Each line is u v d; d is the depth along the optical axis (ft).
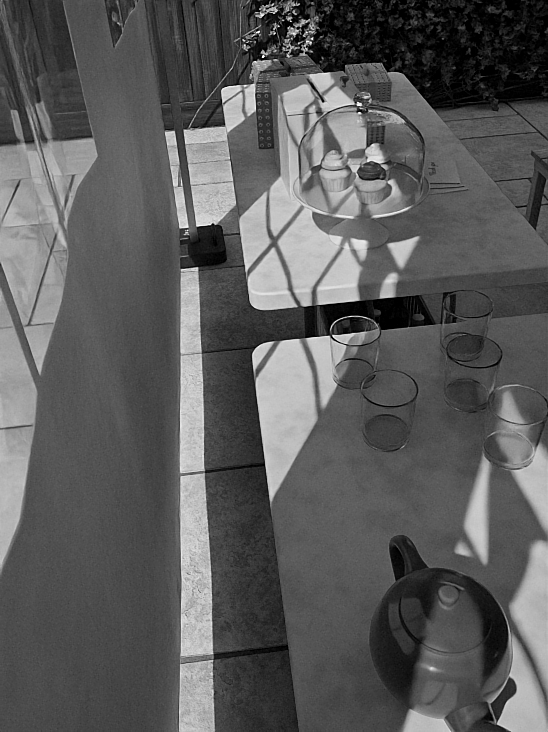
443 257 4.594
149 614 3.734
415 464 3.184
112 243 3.745
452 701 2.093
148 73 6.811
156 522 4.388
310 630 2.572
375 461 3.211
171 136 13.366
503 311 8.307
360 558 2.805
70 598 2.098
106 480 2.974
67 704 2.009
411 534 2.883
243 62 13.043
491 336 3.901
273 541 5.885
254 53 12.964
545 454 3.190
